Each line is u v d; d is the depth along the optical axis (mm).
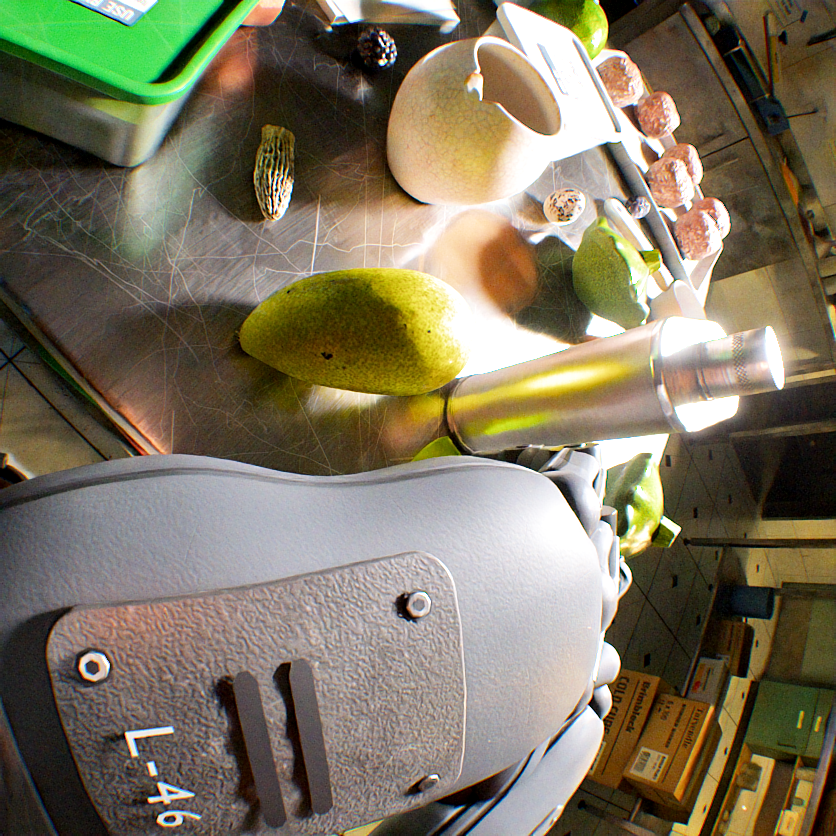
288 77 210
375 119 242
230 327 184
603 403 173
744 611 2011
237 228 189
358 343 163
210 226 181
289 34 212
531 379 202
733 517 2808
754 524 3114
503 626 52
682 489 2316
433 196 233
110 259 155
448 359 173
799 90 1336
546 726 60
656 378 152
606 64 399
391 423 227
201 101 180
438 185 218
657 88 1277
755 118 1187
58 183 142
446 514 54
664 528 269
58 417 783
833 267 1572
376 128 242
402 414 231
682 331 167
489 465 64
